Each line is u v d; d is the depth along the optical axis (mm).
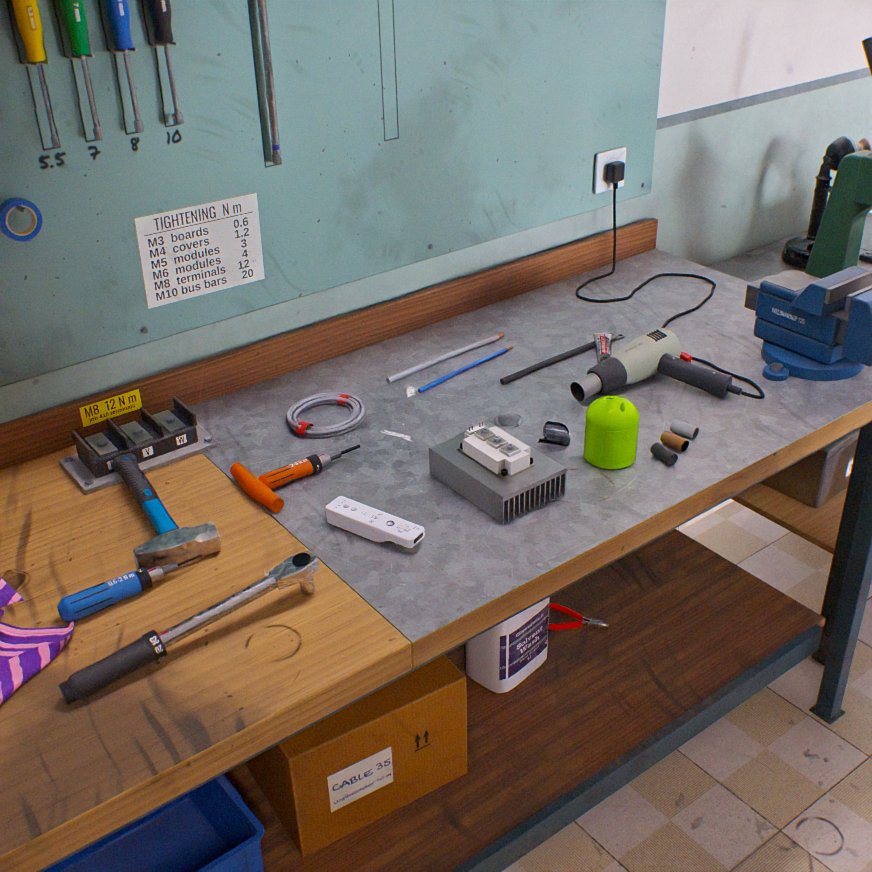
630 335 1968
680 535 2552
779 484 2526
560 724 2032
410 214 1905
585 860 2026
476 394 1783
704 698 2081
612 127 2130
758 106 2420
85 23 1406
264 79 1626
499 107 1931
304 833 1758
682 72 2220
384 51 1736
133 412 1709
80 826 1050
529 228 2102
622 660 2181
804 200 2684
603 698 2089
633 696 2091
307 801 1727
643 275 2221
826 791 2153
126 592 1318
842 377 1792
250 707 1165
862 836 2056
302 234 1782
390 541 1427
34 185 1478
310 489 1543
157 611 1312
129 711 1164
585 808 1908
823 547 2363
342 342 1915
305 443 1657
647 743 1975
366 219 1850
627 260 2297
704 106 2306
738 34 2279
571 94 2027
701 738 2285
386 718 1744
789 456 1638
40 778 1085
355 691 1226
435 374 1850
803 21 2396
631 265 2271
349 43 1691
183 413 1655
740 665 2159
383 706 1757
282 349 1840
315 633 1269
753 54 2336
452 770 1905
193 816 1861
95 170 1522
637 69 2108
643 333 1974
